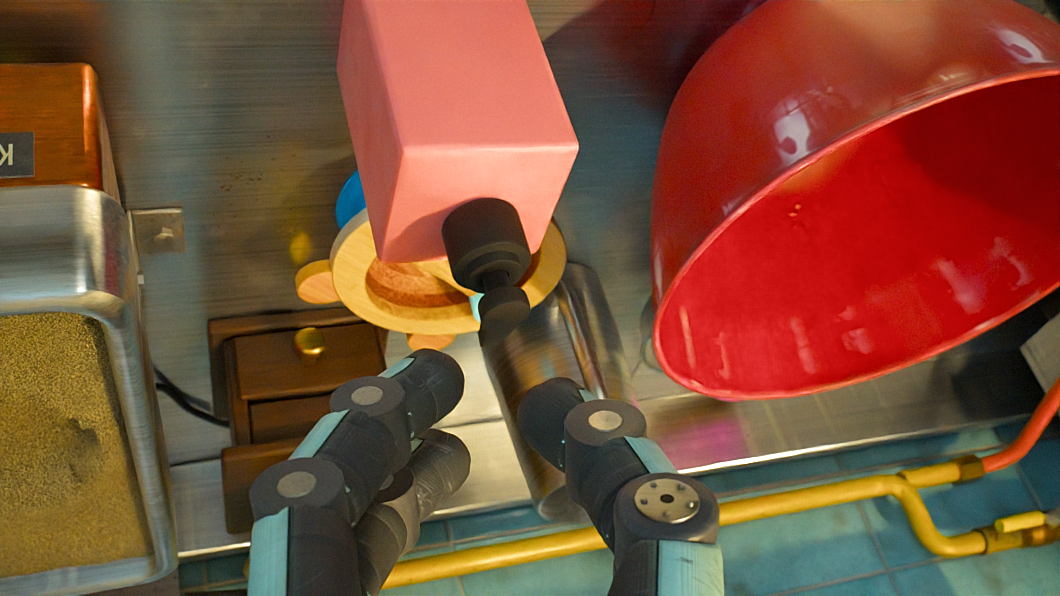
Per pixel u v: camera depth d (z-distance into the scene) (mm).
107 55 475
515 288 406
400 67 420
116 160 532
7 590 594
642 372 919
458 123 410
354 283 587
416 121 405
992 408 1059
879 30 460
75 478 520
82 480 513
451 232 419
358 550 276
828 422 1001
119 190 551
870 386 1039
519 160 417
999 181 628
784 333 661
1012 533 943
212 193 573
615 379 687
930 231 660
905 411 1031
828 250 679
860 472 1001
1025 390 1084
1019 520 910
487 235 410
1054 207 605
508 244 411
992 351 1109
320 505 243
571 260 730
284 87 520
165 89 501
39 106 429
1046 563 989
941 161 650
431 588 839
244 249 622
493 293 404
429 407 294
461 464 317
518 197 430
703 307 634
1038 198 612
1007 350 1112
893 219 670
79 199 399
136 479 537
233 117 529
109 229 400
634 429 291
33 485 522
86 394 454
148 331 667
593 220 695
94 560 610
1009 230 630
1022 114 598
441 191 415
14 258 377
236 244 616
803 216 681
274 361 668
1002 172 625
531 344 690
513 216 423
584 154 632
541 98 431
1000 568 974
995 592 958
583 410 300
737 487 959
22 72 438
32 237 384
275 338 678
